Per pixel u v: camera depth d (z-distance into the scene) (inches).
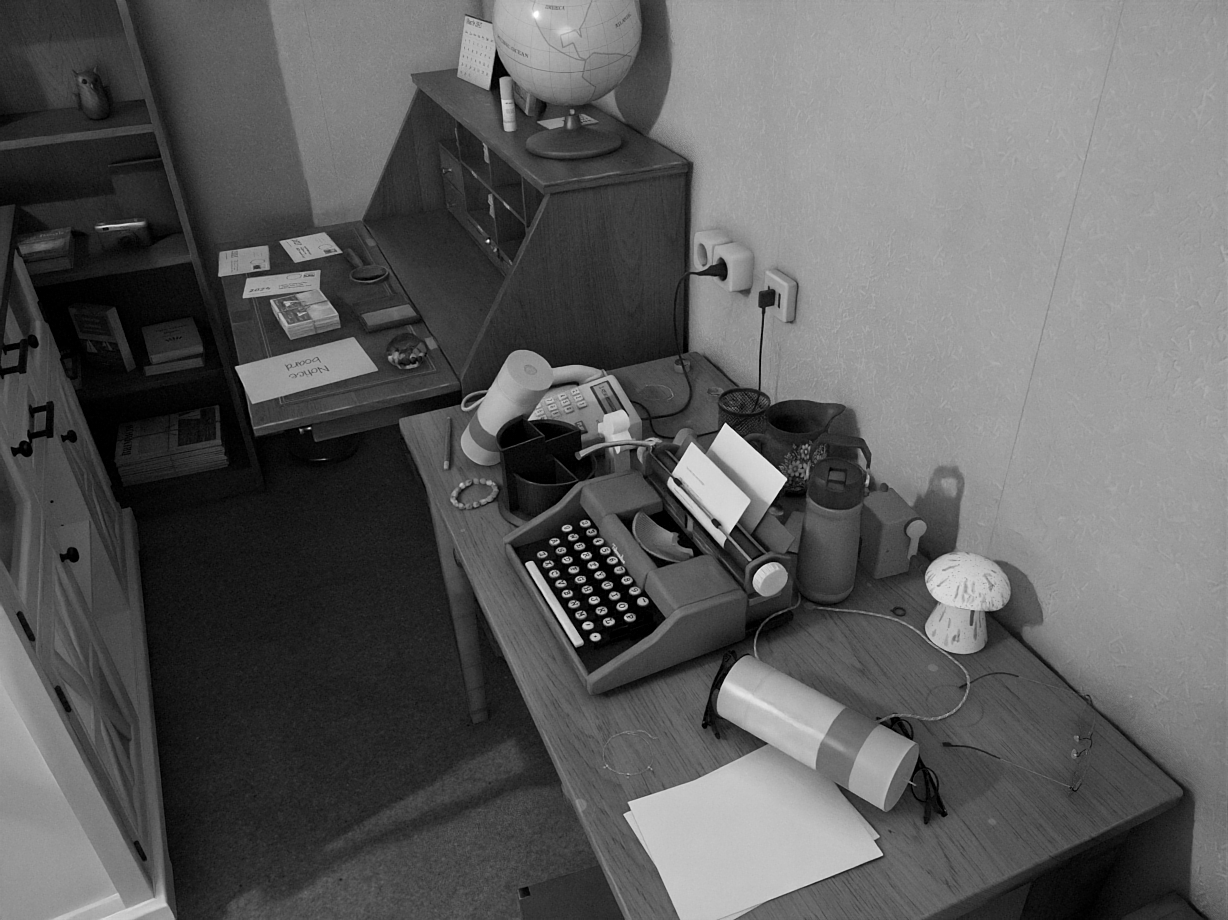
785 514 54.48
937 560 44.86
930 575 44.33
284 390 67.04
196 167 99.44
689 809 38.31
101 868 59.14
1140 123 33.80
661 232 67.87
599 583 47.24
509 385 53.71
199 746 77.78
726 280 62.20
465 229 92.96
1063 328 39.28
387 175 94.28
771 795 38.74
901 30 43.85
